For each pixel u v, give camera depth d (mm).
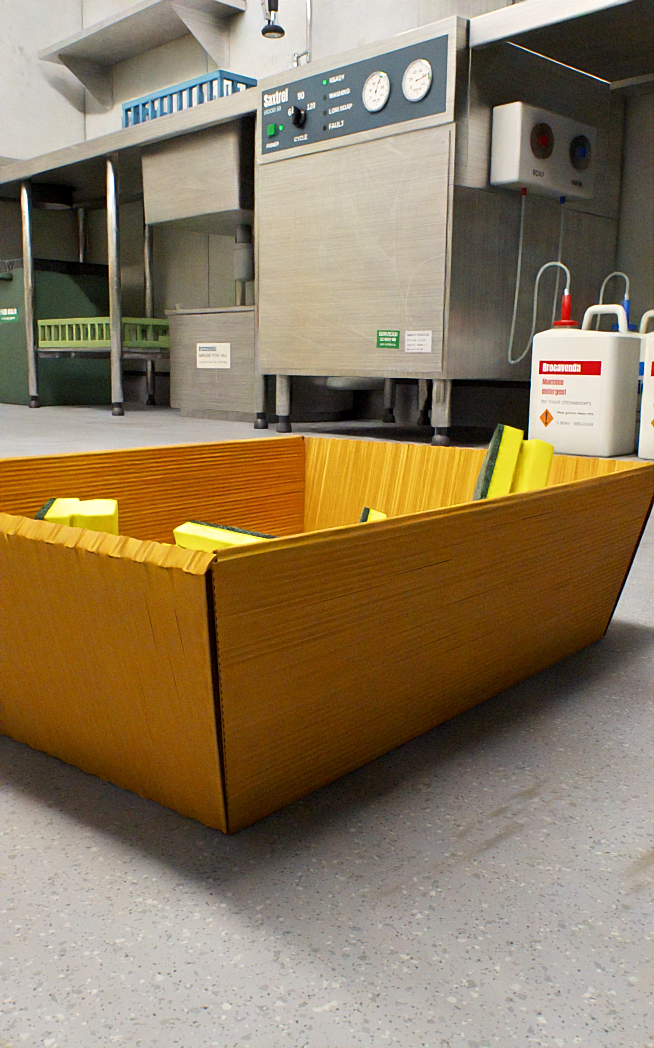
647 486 608
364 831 368
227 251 3582
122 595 341
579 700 516
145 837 361
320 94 2191
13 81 3974
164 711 352
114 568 337
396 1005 268
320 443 801
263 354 2444
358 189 2142
